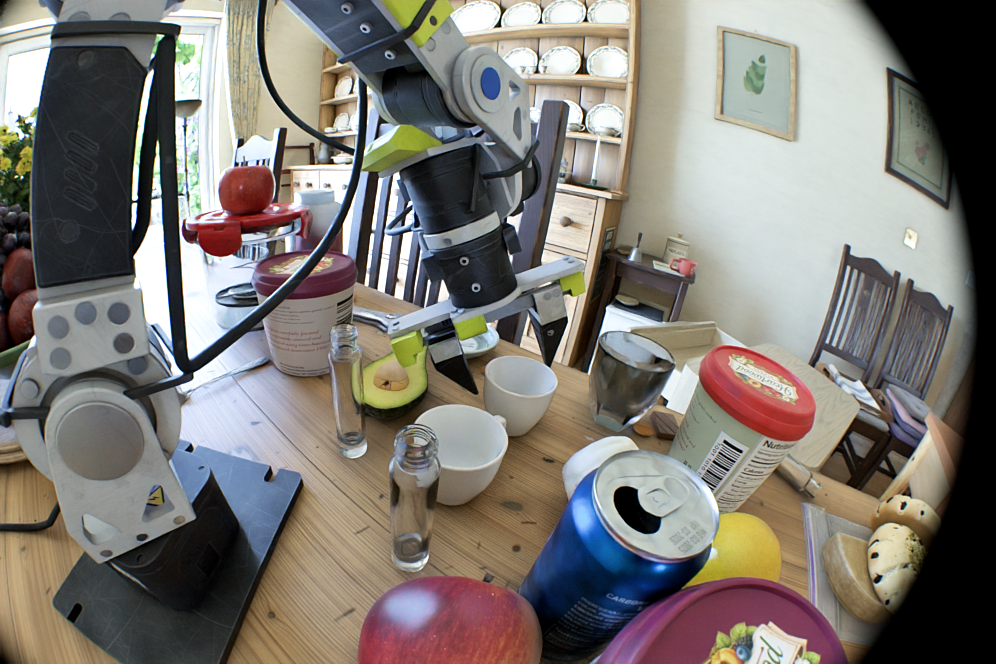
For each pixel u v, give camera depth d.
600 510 0.100
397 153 0.192
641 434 0.297
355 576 0.175
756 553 0.107
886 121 0.478
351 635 0.140
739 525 0.127
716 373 0.203
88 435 0.082
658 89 1.317
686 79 1.195
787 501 0.197
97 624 0.088
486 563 0.189
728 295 1.442
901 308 0.663
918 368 0.581
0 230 0.159
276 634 0.131
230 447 0.255
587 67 1.438
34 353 0.070
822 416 0.565
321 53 2.652
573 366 1.871
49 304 0.066
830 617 0.081
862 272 0.816
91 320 0.079
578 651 0.110
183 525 0.128
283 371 0.360
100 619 0.092
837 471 0.946
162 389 0.106
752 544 0.112
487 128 0.189
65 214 0.065
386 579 0.175
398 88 0.183
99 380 0.088
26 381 0.065
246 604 0.139
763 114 0.994
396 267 0.678
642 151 1.513
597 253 1.475
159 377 0.111
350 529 0.205
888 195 0.620
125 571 0.105
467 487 0.205
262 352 0.394
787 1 0.582
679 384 0.825
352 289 0.358
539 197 0.463
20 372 0.066
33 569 0.095
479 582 0.121
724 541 0.125
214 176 2.552
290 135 2.840
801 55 0.698
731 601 0.064
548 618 0.114
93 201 0.071
